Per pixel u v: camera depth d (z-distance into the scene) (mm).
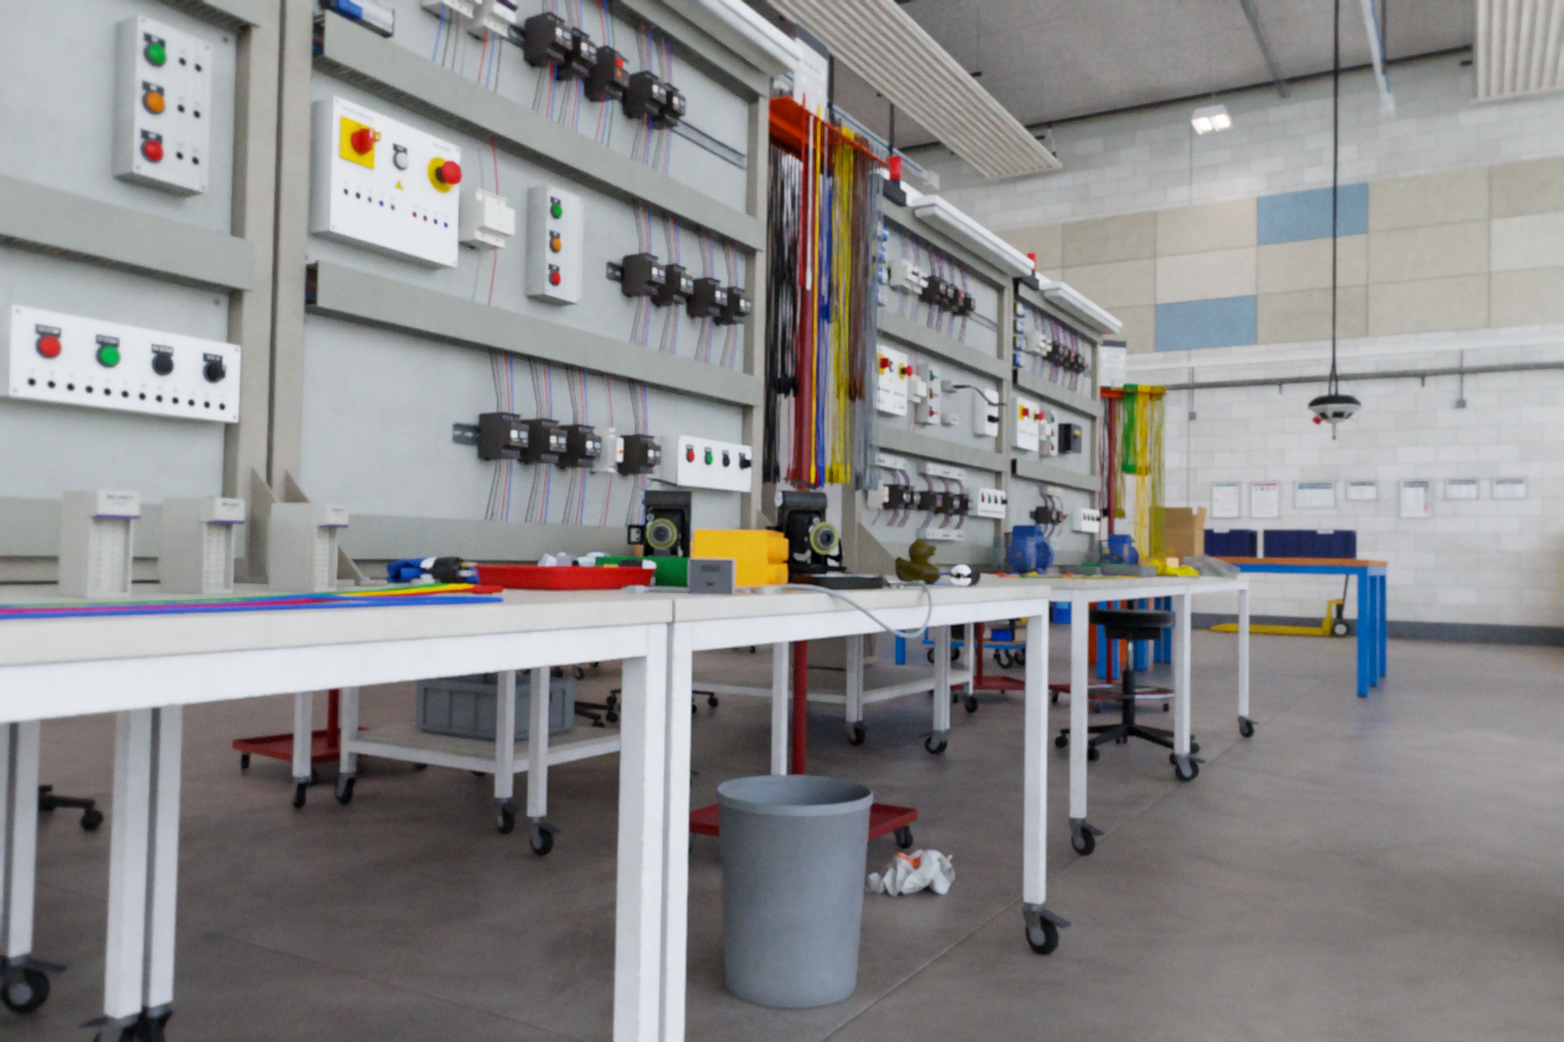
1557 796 4193
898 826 3152
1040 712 2411
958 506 4175
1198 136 14840
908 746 5015
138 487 1540
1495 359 13113
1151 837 3437
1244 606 5485
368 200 1808
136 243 1482
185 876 2852
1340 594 13824
